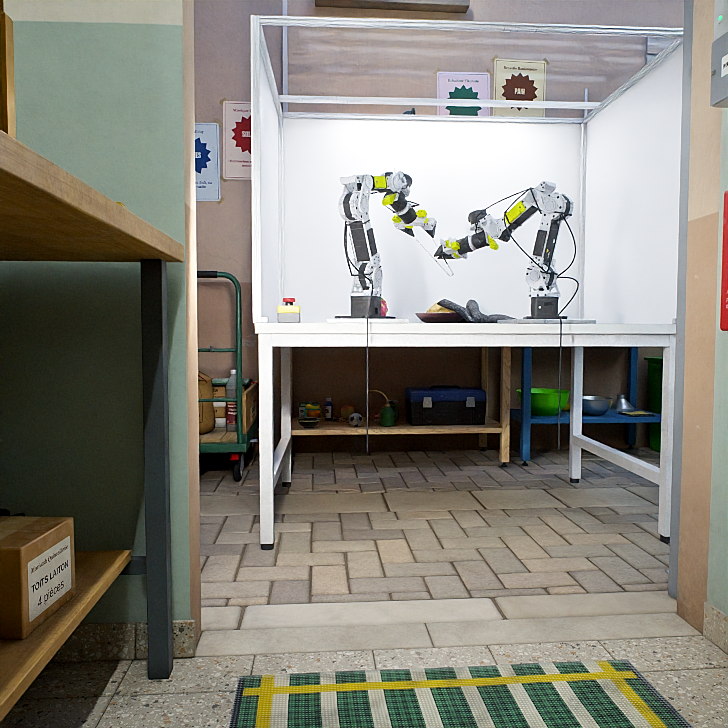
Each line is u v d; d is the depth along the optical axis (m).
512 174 2.799
